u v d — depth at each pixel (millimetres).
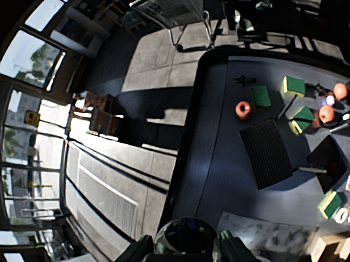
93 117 1460
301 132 302
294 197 275
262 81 396
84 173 2405
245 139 360
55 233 2560
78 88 3477
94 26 2835
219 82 494
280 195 304
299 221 239
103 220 1889
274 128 322
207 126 489
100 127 1560
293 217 257
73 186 2667
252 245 293
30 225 1849
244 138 363
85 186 2324
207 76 525
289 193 289
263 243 276
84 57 3109
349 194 133
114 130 1764
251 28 812
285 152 298
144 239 108
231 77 459
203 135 490
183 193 482
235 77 451
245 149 374
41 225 2098
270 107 363
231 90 452
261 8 619
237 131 419
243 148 399
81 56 3166
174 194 460
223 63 498
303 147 292
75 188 2590
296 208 260
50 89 2695
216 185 419
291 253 203
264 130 343
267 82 386
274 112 362
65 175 3065
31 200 2099
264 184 314
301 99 312
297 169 280
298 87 304
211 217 399
